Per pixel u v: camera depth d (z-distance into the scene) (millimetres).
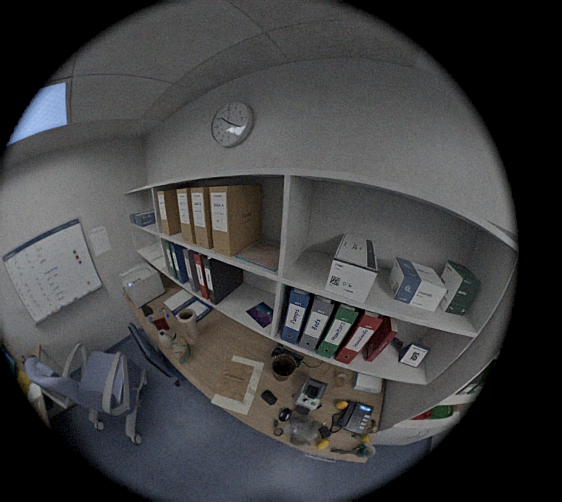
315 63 336
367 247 492
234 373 895
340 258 415
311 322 551
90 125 523
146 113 760
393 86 214
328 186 603
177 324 1271
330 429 458
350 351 487
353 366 498
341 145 495
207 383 810
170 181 720
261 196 788
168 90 555
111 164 1084
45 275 645
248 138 709
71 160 672
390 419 330
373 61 183
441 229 338
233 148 781
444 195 286
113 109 506
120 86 327
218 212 629
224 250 693
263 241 857
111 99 393
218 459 554
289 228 485
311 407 591
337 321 483
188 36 171
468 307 193
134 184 1405
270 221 837
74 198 845
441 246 354
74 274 972
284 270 546
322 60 309
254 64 422
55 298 749
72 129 409
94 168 935
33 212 446
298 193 489
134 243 1591
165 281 1871
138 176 1413
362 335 437
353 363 511
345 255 433
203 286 906
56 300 759
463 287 196
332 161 547
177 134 977
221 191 580
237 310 876
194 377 839
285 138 613
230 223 633
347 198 574
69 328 879
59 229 760
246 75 524
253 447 698
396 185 248
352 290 412
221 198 593
